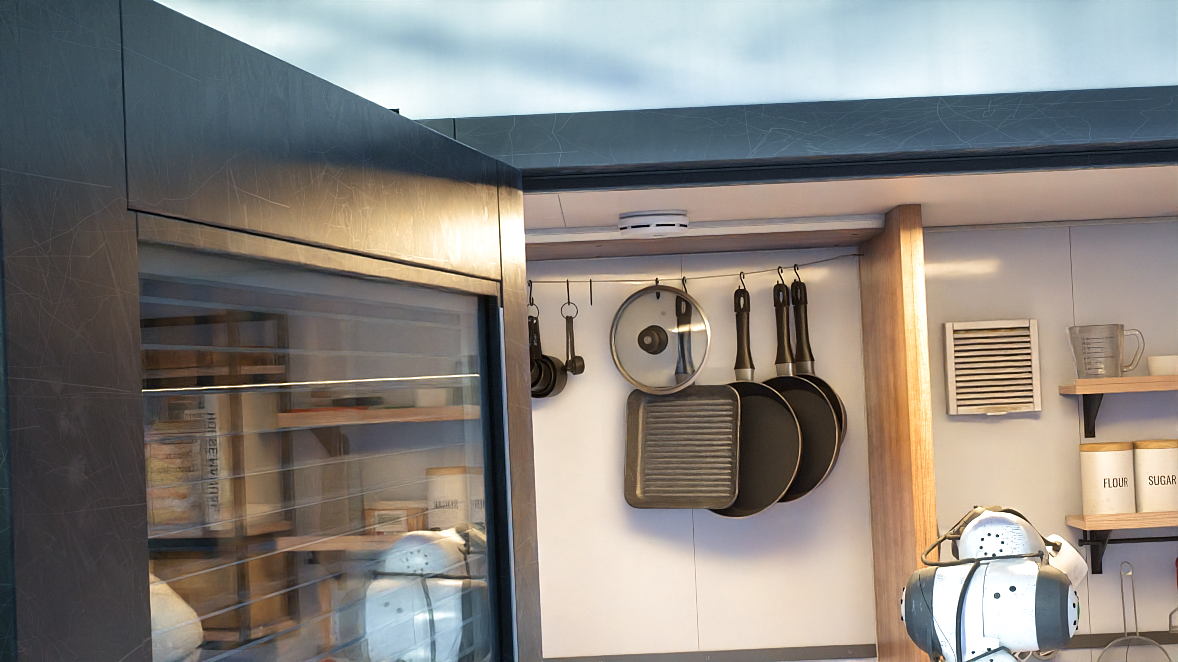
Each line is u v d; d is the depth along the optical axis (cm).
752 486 403.7
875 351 396.1
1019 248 414.6
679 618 412.9
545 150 163.8
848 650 411.9
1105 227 414.6
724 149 163.7
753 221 374.6
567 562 413.4
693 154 163.7
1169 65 163.8
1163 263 414.3
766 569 413.1
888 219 370.4
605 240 376.7
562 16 164.4
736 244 395.2
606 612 413.1
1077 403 413.6
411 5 164.5
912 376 356.1
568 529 413.6
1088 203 372.6
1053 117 163.5
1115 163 168.9
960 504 413.2
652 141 163.7
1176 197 367.8
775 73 164.1
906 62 164.0
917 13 164.1
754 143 163.7
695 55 164.2
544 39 164.3
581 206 332.7
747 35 164.2
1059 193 348.4
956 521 413.1
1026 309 414.3
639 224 346.6
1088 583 412.5
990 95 163.6
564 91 164.2
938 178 311.8
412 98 164.3
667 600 413.1
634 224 347.0
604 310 414.9
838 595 412.8
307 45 164.5
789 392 408.0
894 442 375.5
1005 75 163.9
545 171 166.3
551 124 163.9
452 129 163.9
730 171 169.1
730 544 413.3
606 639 412.9
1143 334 413.9
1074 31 164.0
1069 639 247.2
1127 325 414.0
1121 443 400.6
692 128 163.8
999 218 399.9
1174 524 395.2
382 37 164.4
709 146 163.7
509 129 163.9
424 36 164.4
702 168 169.4
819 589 412.9
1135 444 405.0
